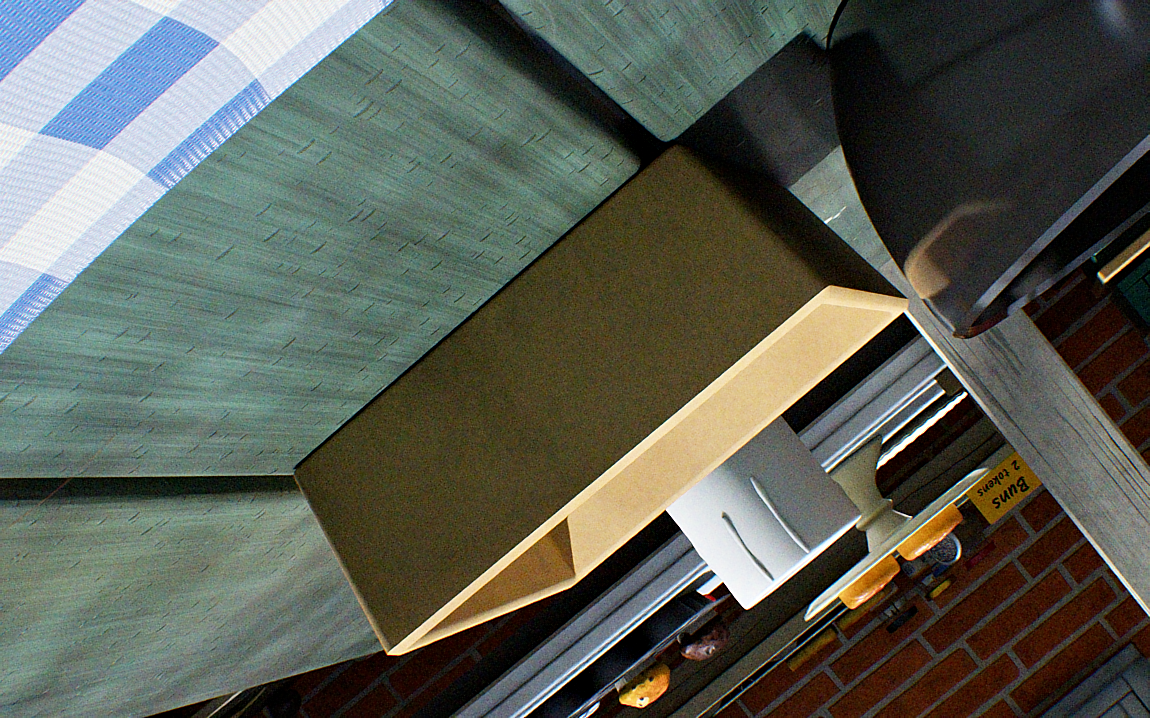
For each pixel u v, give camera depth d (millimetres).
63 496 587
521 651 2870
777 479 1226
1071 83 618
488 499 715
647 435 703
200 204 465
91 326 482
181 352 544
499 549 713
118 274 467
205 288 515
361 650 1236
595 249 713
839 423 2780
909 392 2767
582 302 713
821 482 1238
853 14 694
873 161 700
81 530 618
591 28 548
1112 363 5032
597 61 576
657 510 920
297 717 5289
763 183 834
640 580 2810
